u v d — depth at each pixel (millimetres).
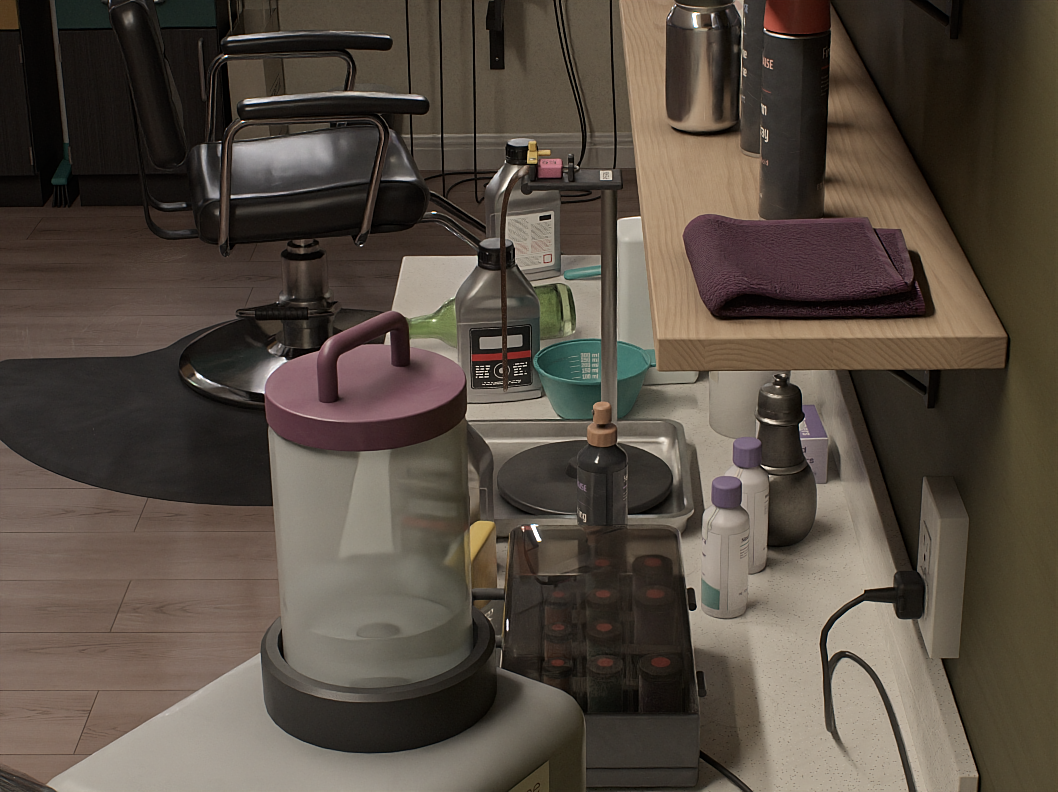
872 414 2052
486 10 6076
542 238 2726
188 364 4756
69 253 5598
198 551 3982
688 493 2089
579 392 2281
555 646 1688
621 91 6162
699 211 1647
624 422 2255
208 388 4638
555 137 6212
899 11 1860
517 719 1096
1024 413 1357
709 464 2213
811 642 1864
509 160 2688
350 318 4982
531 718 1098
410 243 5628
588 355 2386
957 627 1586
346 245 5621
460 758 1062
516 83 6158
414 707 1060
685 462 2157
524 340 2349
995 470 1452
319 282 4722
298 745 1074
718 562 1884
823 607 1923
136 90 4305
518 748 1080
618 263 2370
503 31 6091
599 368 2387
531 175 2015
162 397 4652
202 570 3910
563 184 2012
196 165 4673
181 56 5738
